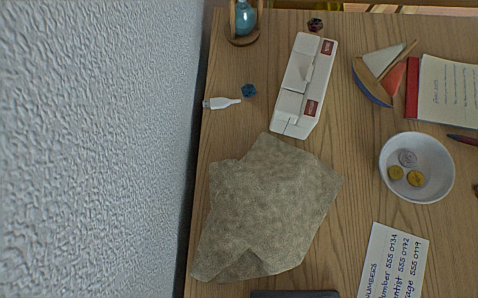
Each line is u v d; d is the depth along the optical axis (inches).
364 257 13.83
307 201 13.98
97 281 6.50
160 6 9.82
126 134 7.63
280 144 15.30
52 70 4.63
